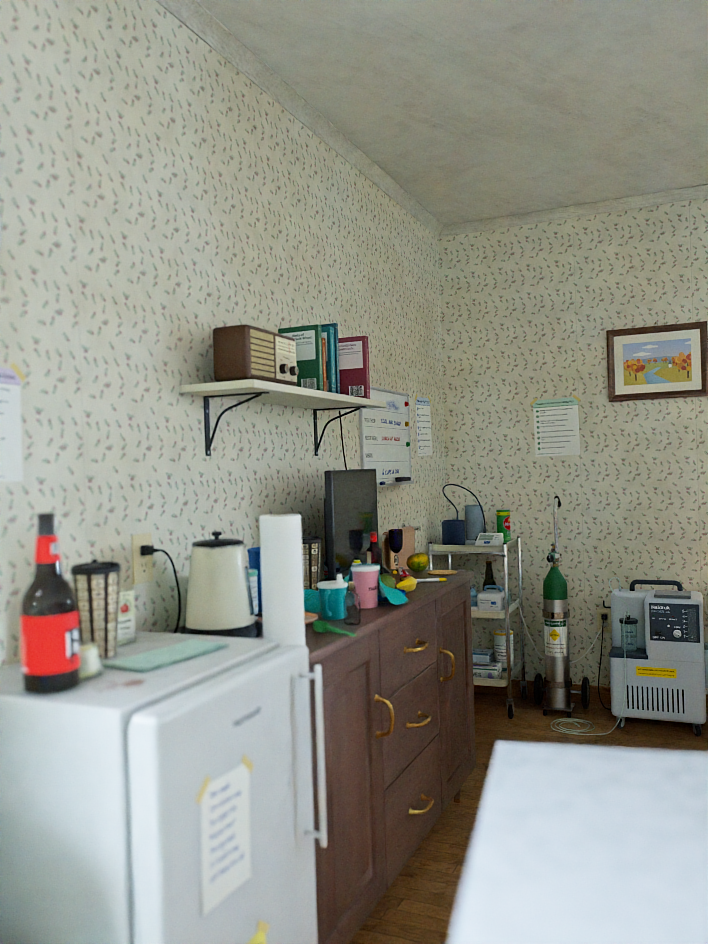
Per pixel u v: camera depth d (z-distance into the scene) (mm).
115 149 1827
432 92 2616
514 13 2170
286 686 1463
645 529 3755
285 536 1661
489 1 2110
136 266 1884
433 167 3277
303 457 2652
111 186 1811
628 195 3706
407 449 3574
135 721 1131
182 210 2061
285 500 2529
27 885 1218
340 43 2295
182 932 1155
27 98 1588
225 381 2045
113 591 1466
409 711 2182
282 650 1505
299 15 2146
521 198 3699
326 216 2874
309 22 2181
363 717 1892
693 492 3669
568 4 2135
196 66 2139
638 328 3736
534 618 3969
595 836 682
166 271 1991
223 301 2228
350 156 3060
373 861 1934
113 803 1148
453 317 4112
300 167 2693
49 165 1637
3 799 1235
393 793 2054
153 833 1121
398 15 2161
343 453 2853
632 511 3776
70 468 1667
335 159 2962
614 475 3807
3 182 1526
